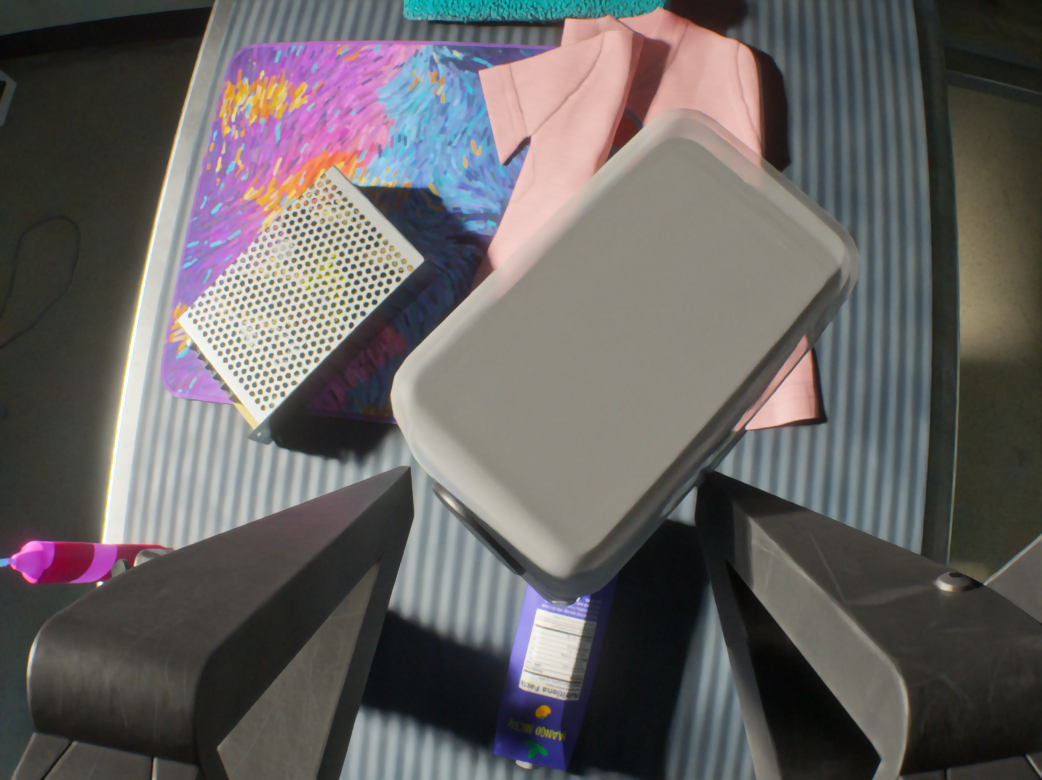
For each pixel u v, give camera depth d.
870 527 0.528
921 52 0.580
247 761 0.103
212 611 0.082
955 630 0.075
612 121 0.568
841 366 0.546
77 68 1.604
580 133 0.573
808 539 0.105
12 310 1.524
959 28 1.429
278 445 0.573
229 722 0.077
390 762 0.533
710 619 0.529
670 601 0.533
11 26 1.502
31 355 1.503
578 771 0.521
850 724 0.105
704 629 0.529
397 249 0.544
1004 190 1.372
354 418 0.568
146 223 1.518
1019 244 1.354
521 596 0.543
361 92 0.606
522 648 0.506
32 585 1.431
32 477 1.464
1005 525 1.284
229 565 0.095
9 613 1.427
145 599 0.083
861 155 0.566
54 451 1.466
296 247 0.551
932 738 0.067
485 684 0.536
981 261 1.357
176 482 0.577
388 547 0.133
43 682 0.071
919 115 0.567
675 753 0.517
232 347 0.545
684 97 0.581
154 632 0.076
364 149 0.598
